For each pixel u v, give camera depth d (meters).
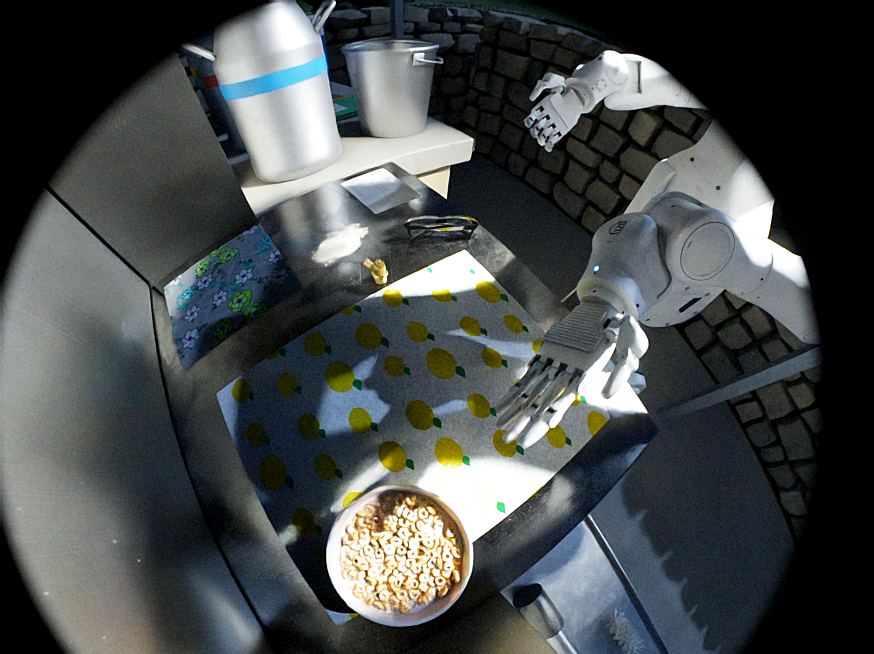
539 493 0.357
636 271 0.211
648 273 0.215
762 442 1.027
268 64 0.305
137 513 0.227
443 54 1.229
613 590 0.434
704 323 1.161
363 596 0.278
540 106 0.324
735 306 0.944
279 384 0.404
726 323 1.060
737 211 0.183
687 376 1.245
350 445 0.377
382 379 0.404
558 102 0.312
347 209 0.528
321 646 0.296
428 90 0.533
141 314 0.415
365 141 0.641
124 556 0.181
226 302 0.458
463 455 0.372
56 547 0.120
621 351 0.184
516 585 0.452
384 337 0.425
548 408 0.244
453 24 1.007
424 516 0.301
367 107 0.556
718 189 0.192
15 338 0.139
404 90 0.500
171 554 0.242
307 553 0.334
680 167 0.239
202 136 0.316
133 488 0.240
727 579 0.879
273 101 0.378
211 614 0.238
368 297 0.448
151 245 0.415
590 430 0.379
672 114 0.679
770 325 0.802
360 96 0.530
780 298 0.163
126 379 0.310
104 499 0.193
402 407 0.392
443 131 0.664
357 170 0.588
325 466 0.369
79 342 0.234
